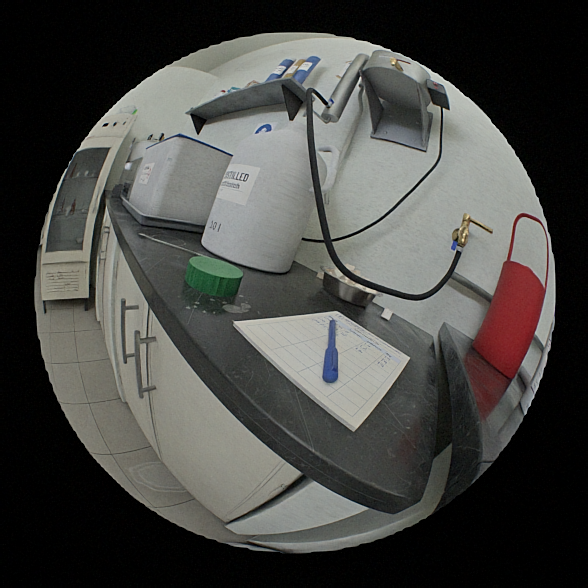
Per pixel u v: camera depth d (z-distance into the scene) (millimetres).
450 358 275
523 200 287
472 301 457
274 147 362
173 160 433
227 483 253
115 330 587
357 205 633
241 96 739
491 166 352
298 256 755
